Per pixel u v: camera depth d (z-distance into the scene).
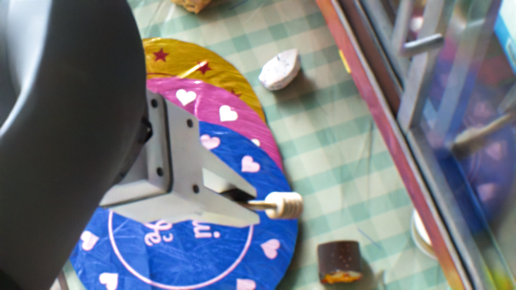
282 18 1.427
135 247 1.291
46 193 0.594
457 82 0.812
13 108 0.631
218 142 1.343
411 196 0.914
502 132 0.907
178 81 1.389
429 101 0.902
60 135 0.602
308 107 1.370
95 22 0.635
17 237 0.584
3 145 0.589
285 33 1.417
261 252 1.279
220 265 1.275
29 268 0.591
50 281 0.612
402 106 0.890
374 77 0.929
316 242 1.293
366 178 1.324
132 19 0.673
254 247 1.282
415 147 0.889
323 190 1.321
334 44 1.406
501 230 0.870
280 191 1.311
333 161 1.336
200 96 1.377
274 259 1.274
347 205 1.311
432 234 0.890
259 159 1.330
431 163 0.878
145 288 1.269
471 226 0.873
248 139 1.344
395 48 0.759
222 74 1.394
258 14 1.432
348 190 1.319
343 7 0.969
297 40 1.412
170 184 0.812
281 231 1.289
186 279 1.271
